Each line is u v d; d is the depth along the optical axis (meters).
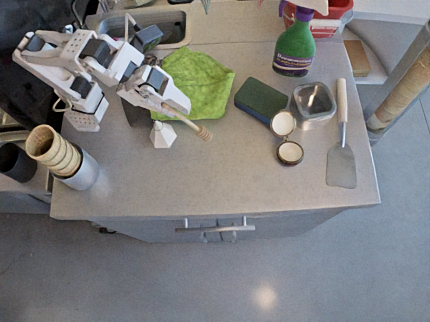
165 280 1.365
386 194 1.466
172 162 0.601
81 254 1.411
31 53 0.404
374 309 1.278
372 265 1.351
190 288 1.350
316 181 0.579
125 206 0.574
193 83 0.605
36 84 0.569
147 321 1.300
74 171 0.526
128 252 1.412
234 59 0.680
